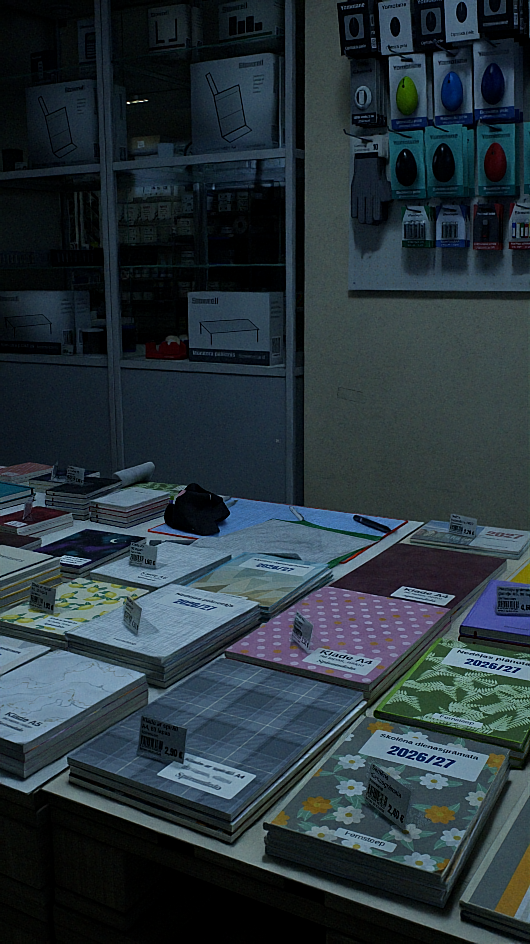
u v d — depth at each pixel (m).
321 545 1.794
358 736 0.993
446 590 1.487
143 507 1.983
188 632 1.272
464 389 2.676
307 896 0.828
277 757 0.964
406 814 0.816
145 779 0.923
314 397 2.928
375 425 2.840
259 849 0.857
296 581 1.528
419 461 2.789
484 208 2.452
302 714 1.057
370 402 2.834
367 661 1.197
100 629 1.285
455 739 0.984
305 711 1.064
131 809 0.923
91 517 2.003
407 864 0.776
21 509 2.101
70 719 1.039
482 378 2.644
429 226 2.556
